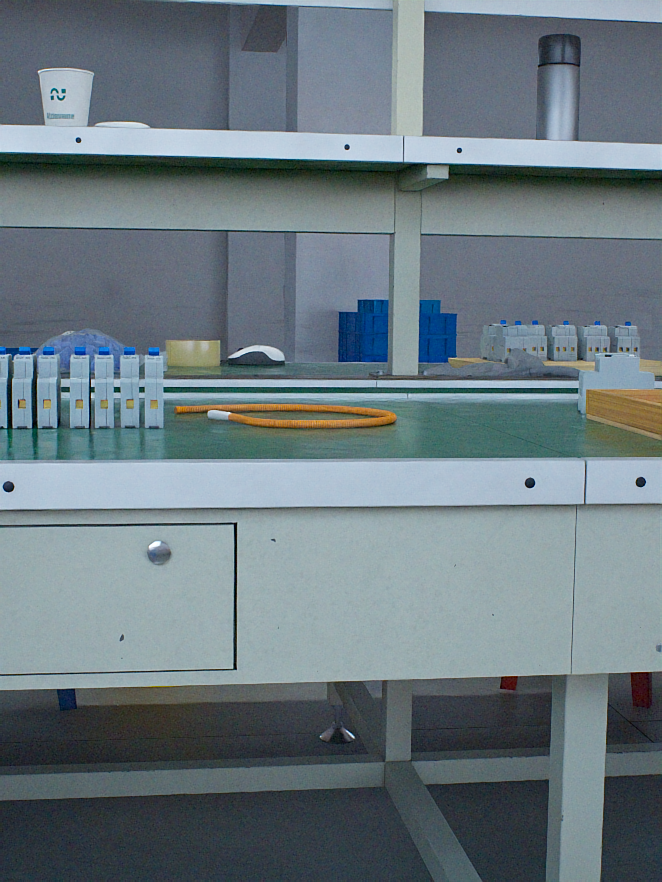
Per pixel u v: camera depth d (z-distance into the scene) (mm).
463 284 11721
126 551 1009
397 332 1976
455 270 11699
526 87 11618
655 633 1077
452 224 1970
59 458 1017
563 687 1184
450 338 5780
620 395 1337
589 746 1187
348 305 6463
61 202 1889
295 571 1030
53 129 1675
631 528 1065
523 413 1496
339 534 1032
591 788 1191
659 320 12007
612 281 11908
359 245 6440
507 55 11566
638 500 1042
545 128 2105
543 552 1057
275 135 1714
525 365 2136
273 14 9588
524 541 1054
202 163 1864
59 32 11024
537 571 1058
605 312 11928
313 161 1823
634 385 1493
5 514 995
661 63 11764
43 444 1115
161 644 1020
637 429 1274
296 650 1037
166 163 1869
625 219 2006
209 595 1021
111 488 984
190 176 1910
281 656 1036
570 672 1071
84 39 11058
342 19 6317
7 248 11148
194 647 1024
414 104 1944
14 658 1005
